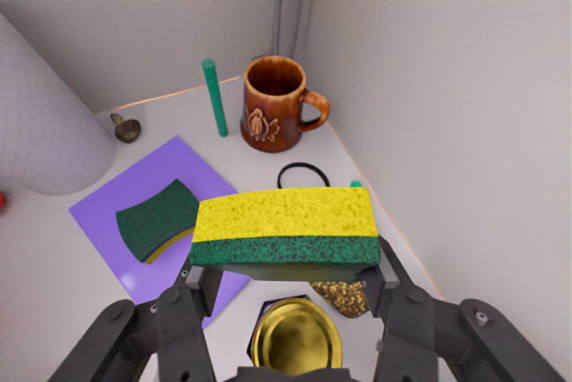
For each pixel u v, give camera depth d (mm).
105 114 379
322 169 349
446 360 81
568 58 129
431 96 208
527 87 148
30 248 283
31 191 315
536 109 148
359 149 333
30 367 233
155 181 319
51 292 263
